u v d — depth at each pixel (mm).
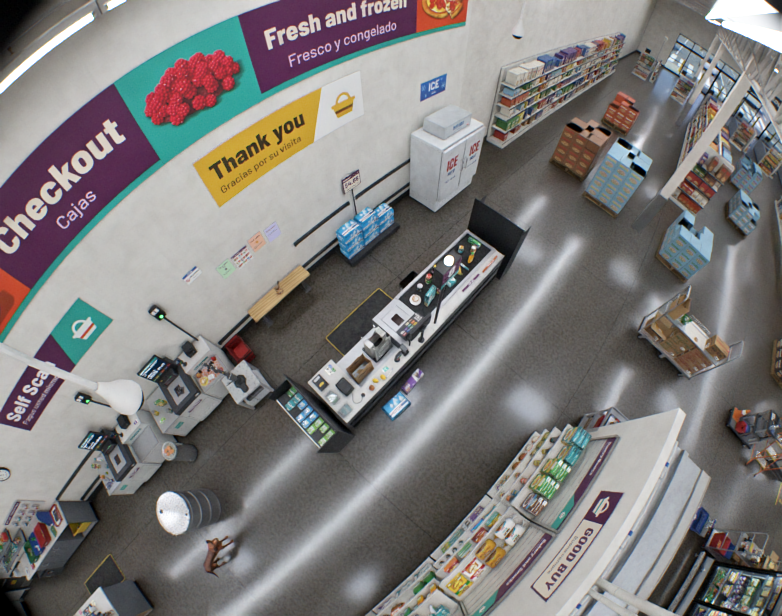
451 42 3982
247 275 4398
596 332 5187
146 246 2737
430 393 4788
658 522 2084
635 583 1851
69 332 2332
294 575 3603
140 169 2167
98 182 1874
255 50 2219
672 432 2007
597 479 2560
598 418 4053
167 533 3680
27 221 1423
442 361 4995
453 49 4141
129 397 1110
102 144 1701
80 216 1888
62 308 2144
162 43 1530
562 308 5380
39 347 2029
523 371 4917
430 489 4201
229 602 3299
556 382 4832
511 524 2848
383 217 5574
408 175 5966
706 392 4625
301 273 5139
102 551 3299
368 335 4574
